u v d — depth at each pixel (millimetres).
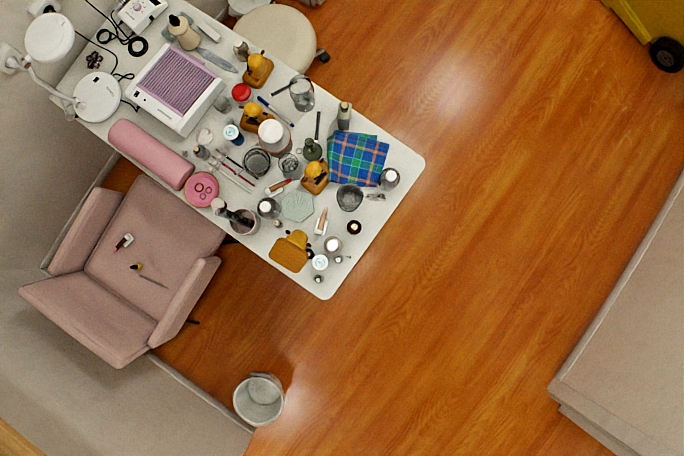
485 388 2233
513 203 2262
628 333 1924
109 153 2165
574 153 2271
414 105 2276
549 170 2268
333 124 1506
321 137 1505
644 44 2250
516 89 2281
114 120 1505
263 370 2233
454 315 2244
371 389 2231
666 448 1343
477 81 2281
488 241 2256
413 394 2231
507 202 2262
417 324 2242
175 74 1437
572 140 2273
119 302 1774
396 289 2247
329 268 1491
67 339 1809
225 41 1514
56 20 1091
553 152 2271
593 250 2256
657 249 2099
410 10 2292
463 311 2245
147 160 1436
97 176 2191
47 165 1776
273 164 1501
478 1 2296
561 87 2282
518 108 2277
